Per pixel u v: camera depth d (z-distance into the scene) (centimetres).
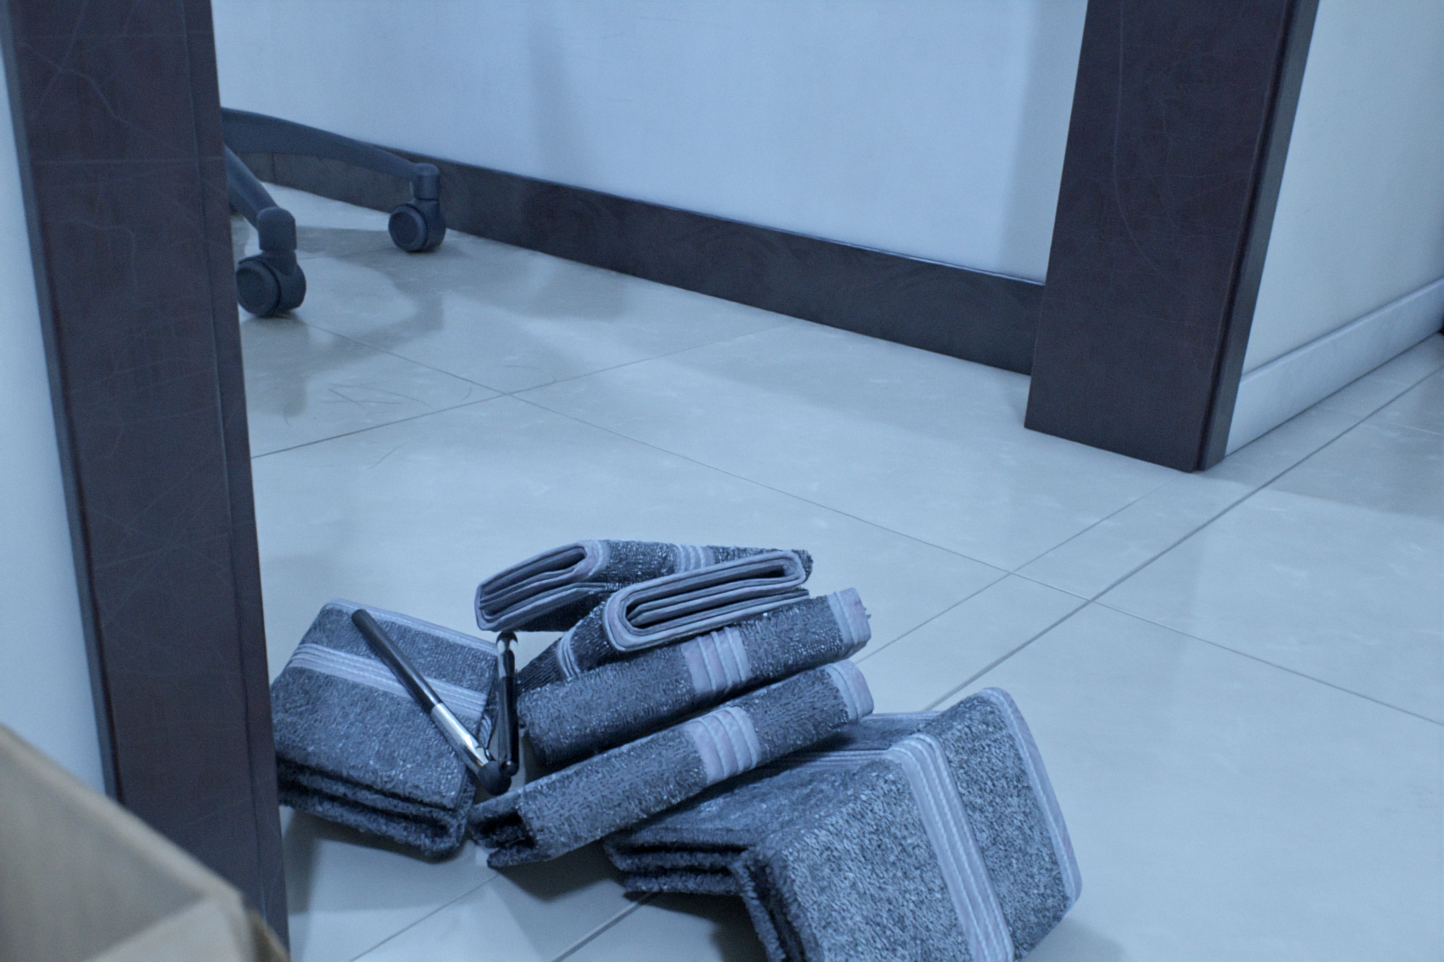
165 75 37.9
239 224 192.8
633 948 56.8
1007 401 133.0
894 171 147.4
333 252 179.3
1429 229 156.4
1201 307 111.6
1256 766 72.9
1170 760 73.0
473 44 186.2
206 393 41.7
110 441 39.7
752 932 58.1
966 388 136.5
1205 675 82.2
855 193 151.4
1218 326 111.1
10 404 38.4
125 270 38.6
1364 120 126.3
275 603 84.3
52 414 39.4
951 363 145.0
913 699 77.4
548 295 163.8
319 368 130.7
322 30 207.5
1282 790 70.9
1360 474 118.3
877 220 150.4
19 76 35.2
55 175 36.4
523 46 179.9
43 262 37.1
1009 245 140.6
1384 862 65.5
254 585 45.7
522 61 180.8
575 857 62.2
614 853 58.3
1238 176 107.1
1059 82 132.7
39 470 39.6
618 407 124.7
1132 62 110.2
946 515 104.1
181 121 38.7
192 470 42.1
